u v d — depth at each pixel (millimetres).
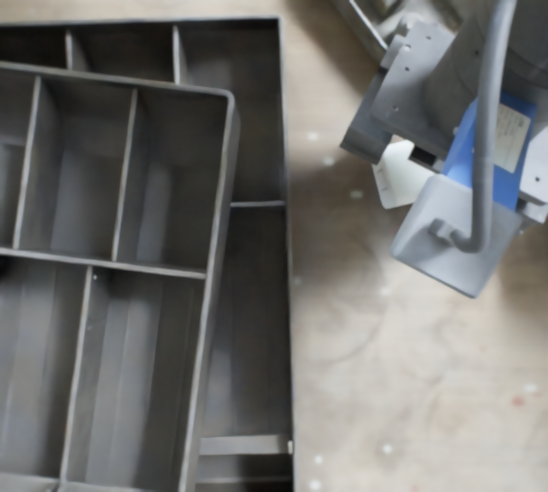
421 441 378
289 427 374
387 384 378
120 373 317
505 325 378
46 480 282
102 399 318
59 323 319
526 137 197
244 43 351
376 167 369
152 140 317
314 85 378
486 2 198
